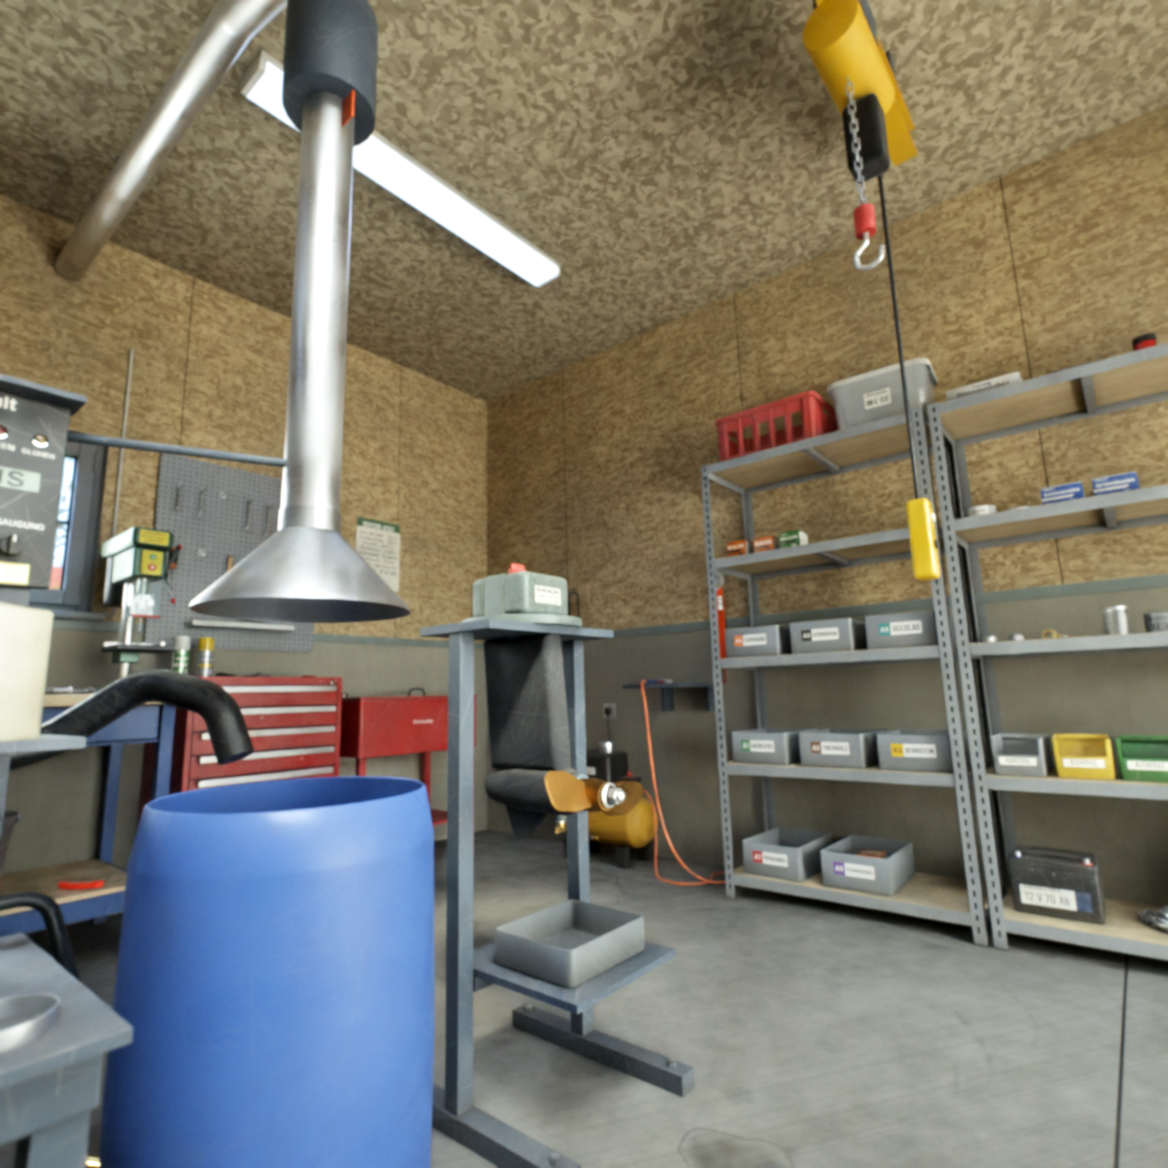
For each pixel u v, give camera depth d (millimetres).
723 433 3120
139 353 3138
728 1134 1299
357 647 3816
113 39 2166
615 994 1918
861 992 1890
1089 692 2452
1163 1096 1382
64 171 2693
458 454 4610
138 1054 886
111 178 2431
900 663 2877
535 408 4547
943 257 2959
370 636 3883
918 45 2256
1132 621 2397
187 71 2010
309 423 1249
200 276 3374
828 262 3305
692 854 3403
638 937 1454
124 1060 899
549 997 1256
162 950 899
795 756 2791
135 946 926
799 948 2223
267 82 2253
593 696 3934
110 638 2900
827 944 2252
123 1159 868
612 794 1406
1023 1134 1277
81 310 2979
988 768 2456
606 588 3967
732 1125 1325
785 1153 1241
